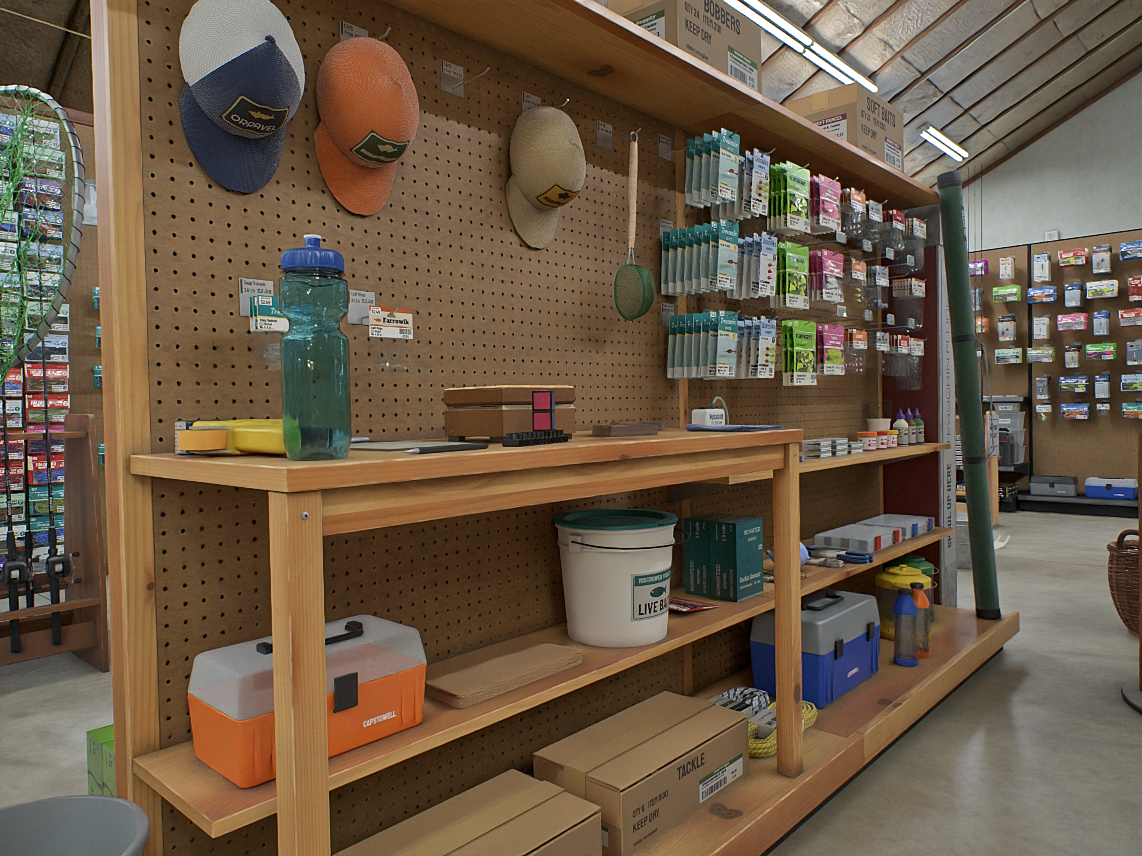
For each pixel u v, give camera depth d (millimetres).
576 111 1685
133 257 1042
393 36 1344
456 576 1445
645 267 1864
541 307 1607
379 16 1323
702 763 1436
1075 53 7304
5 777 1870
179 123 1086
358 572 1294
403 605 1359
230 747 953
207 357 1114
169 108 1077
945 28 6207
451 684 1233
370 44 1208
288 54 1088
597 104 1736
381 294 1327
